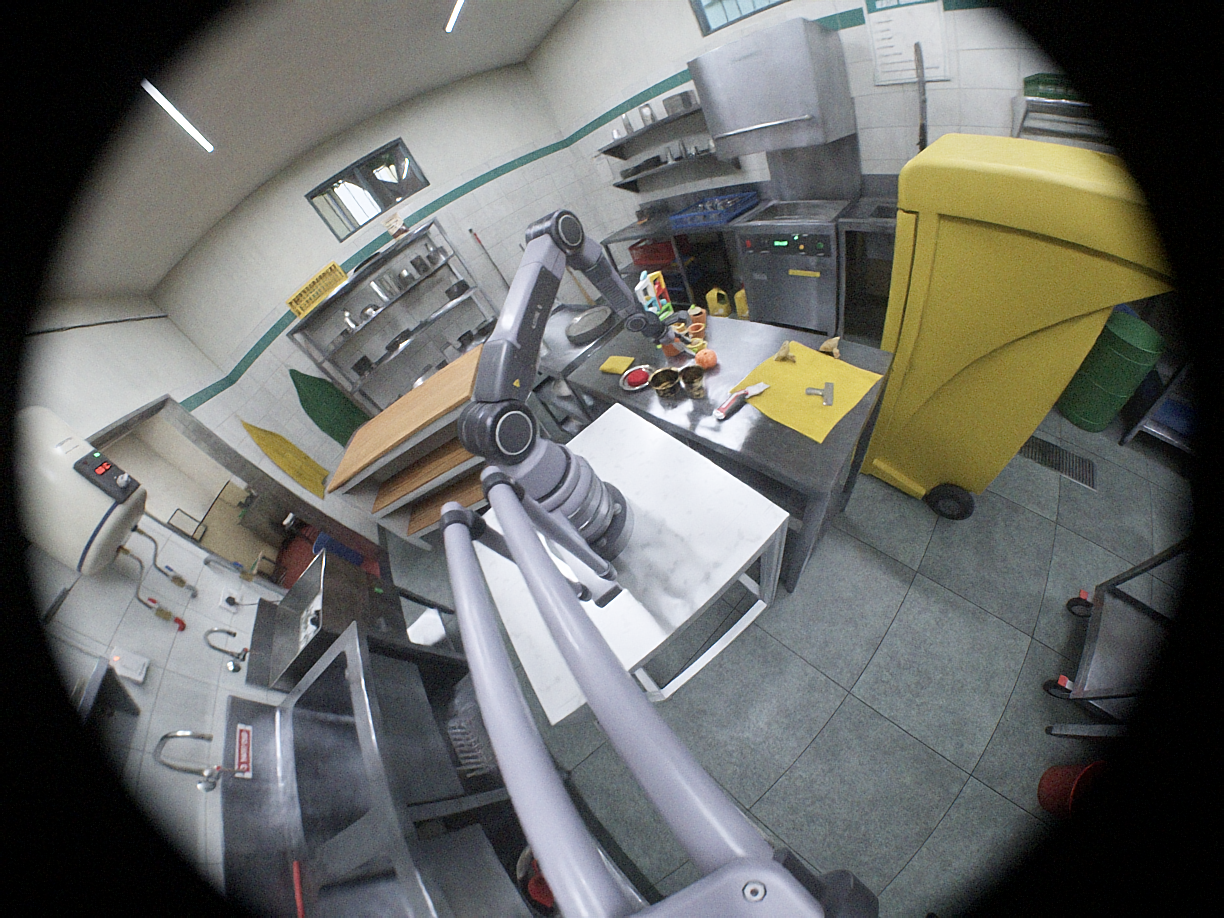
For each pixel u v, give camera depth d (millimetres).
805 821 566
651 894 537
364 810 538
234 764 380
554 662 527
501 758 79
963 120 649
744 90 967
